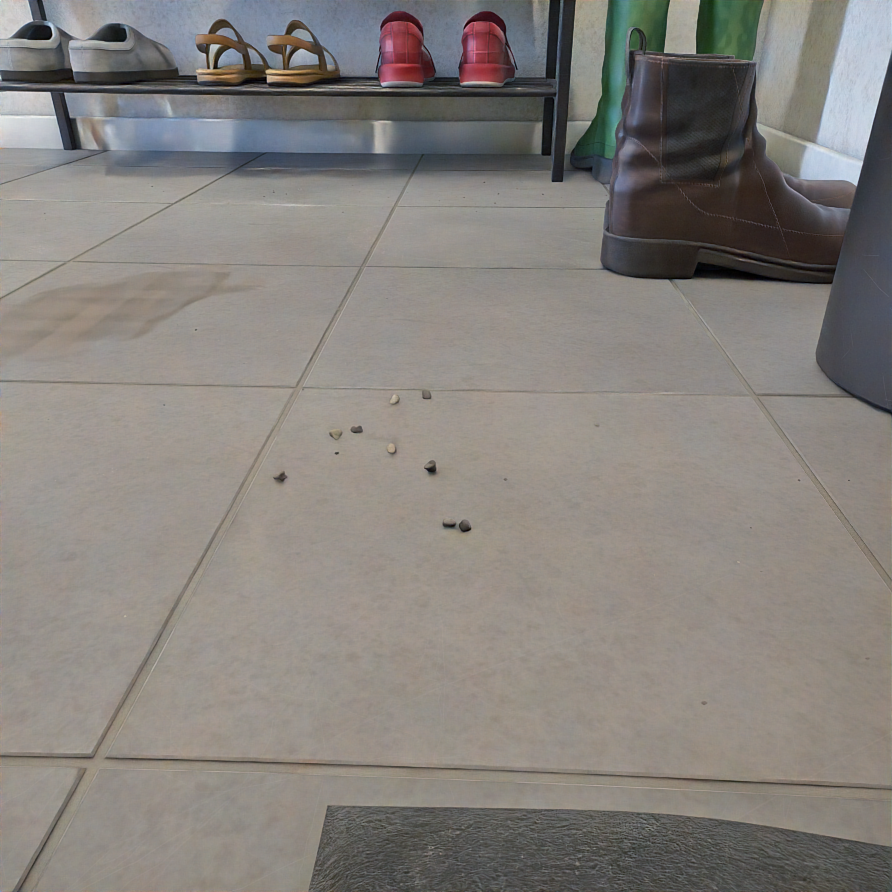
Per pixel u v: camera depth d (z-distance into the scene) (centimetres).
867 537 36.5
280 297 69.1
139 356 56.7
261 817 23.6
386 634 30.6
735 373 54.1
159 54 129.5
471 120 145.4
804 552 35.5
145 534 36.8
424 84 127.5
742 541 36.2
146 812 23.8
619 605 32.2
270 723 26.8
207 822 23.5
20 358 56.3
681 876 21.1
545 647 30.0
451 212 100.9
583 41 138.5
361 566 34.5
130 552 35.5
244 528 37.2
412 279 74.1
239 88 116.4
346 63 141.8
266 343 59.0
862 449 44.1
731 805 24.0
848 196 85.6
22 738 26.3
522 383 52.4
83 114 148.2
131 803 24.1
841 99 106.6
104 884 21.9
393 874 21.2
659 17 106.8
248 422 47.2
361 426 45.9
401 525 37.4
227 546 35.9
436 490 40.2
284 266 78.1
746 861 21.5
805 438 45.3
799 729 26.6
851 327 49.4
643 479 41.2
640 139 69.5
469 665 29.2
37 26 126.9
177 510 38.6
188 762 25.6
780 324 62.5
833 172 105.5
